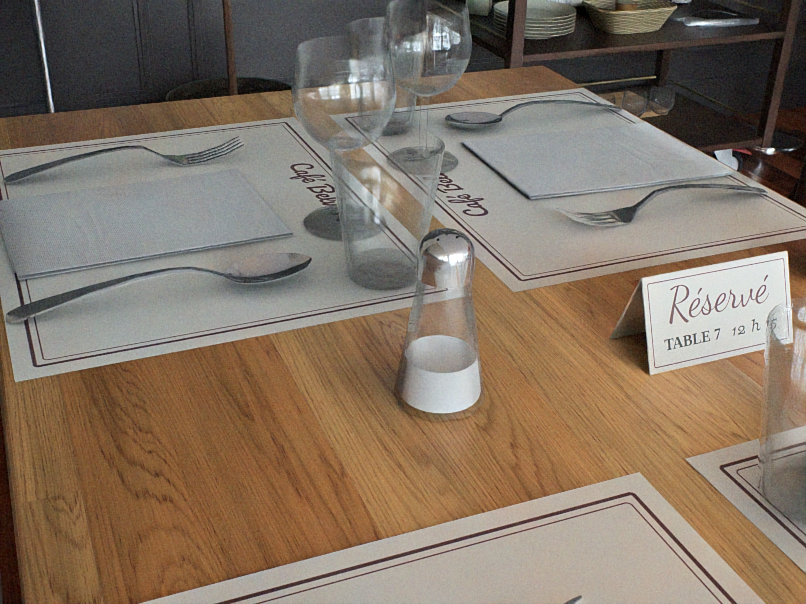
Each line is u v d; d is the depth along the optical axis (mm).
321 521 490
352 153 931
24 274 696
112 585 450
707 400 589
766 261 635
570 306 685
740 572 466
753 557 475
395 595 448
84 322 650
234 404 575
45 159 898
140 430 551
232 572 459
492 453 540
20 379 591
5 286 689
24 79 2554
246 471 522
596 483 519
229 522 488
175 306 671
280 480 517
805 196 1287
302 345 633
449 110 1045
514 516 496
